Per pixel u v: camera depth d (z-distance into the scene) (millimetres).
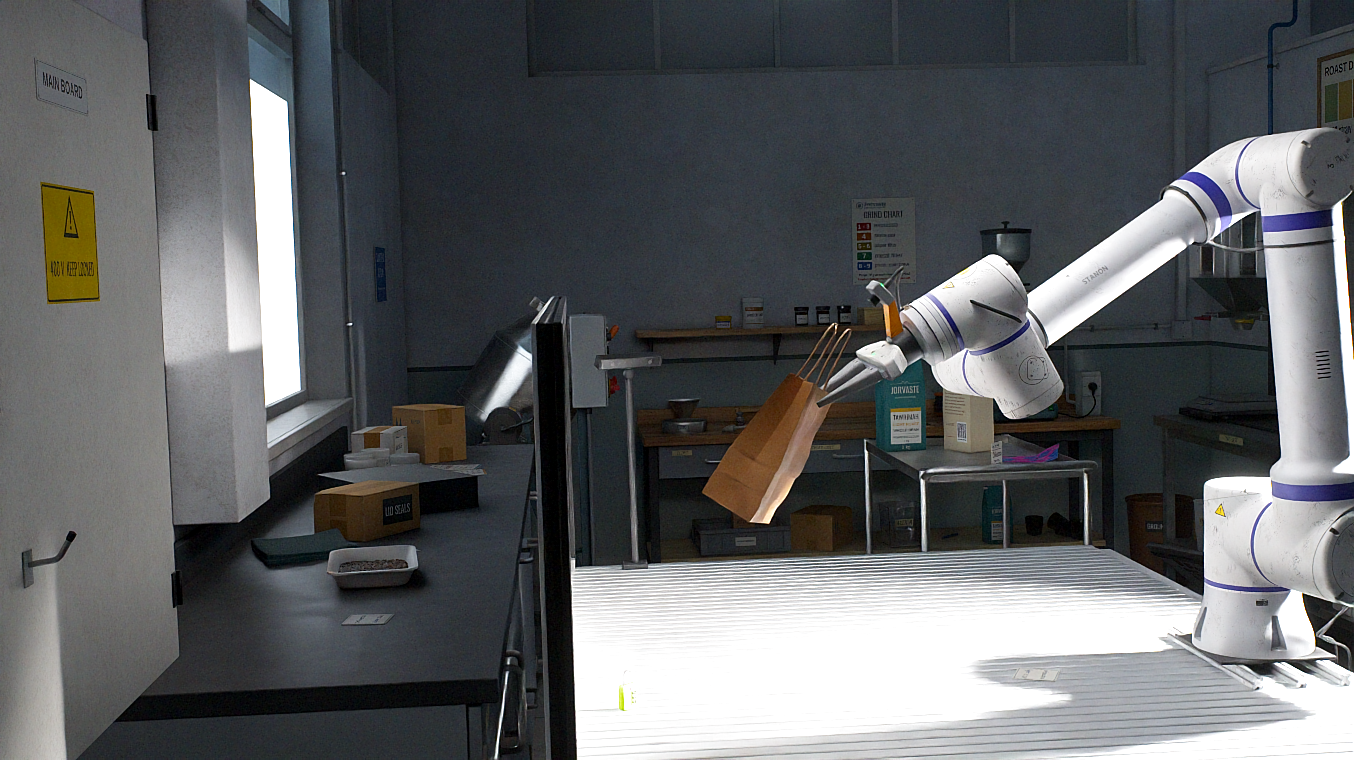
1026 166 7101
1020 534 6915
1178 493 7262
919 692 2493
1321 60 6041
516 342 5486
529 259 6950
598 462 7036
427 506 3523
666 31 7069
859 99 7020
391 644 2277
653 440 6485
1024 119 7086
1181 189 2450
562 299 3153
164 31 2705
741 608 3144
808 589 3309
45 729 1438
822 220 7043
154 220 1886
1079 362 7182
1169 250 2439
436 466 4378
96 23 1675
